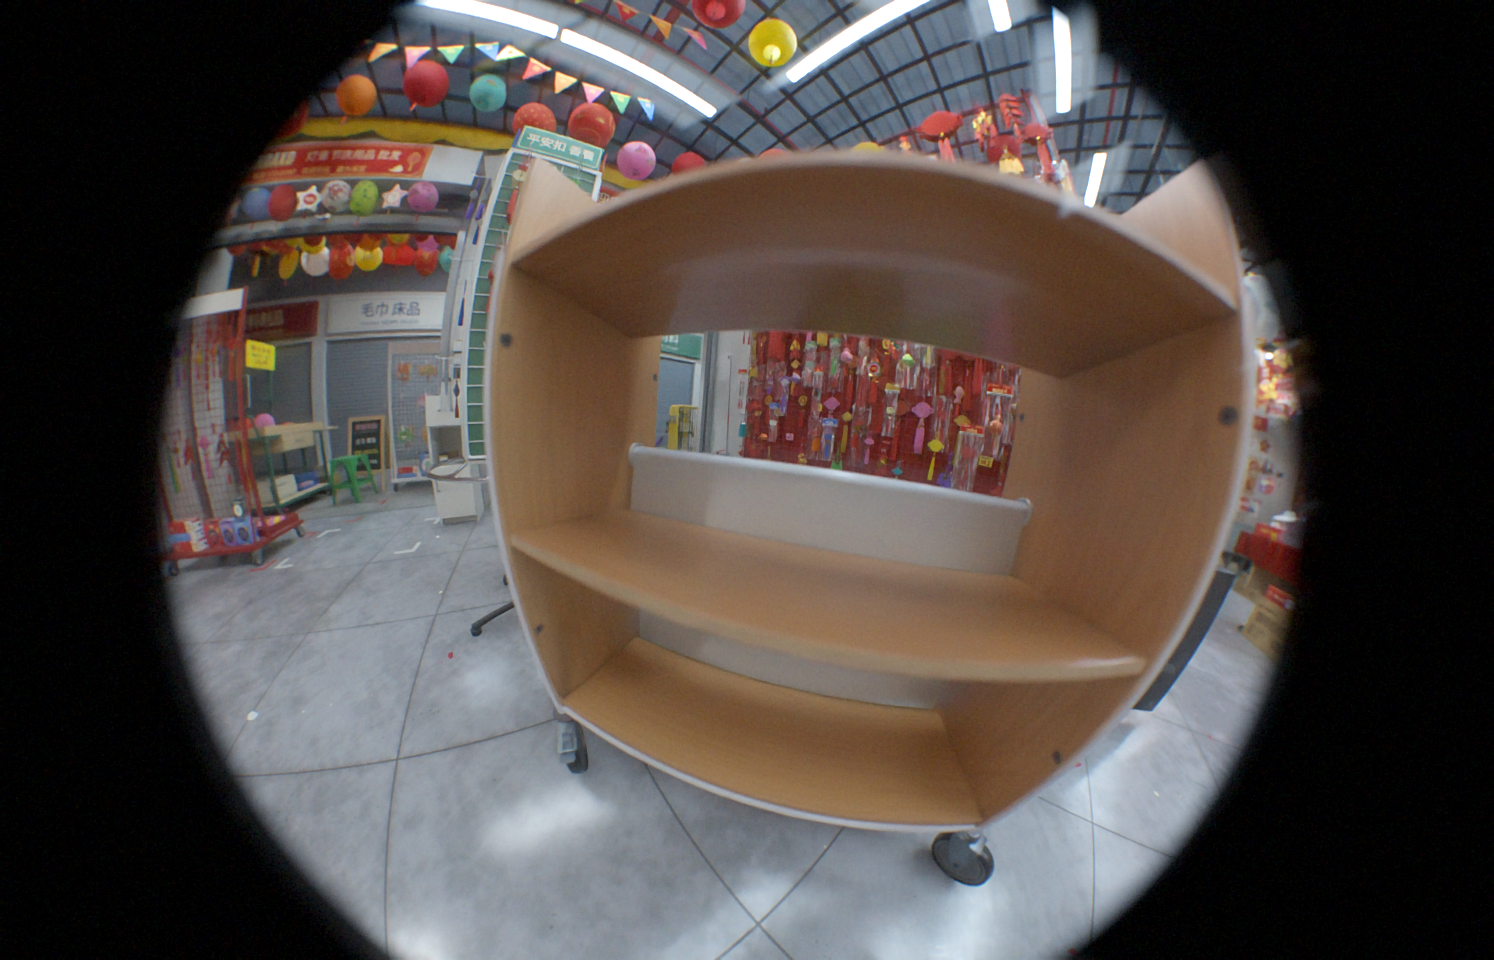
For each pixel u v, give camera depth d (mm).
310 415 1645
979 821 149
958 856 145
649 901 157
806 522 422
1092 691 112
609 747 440
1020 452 334
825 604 233
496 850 156
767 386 2262
